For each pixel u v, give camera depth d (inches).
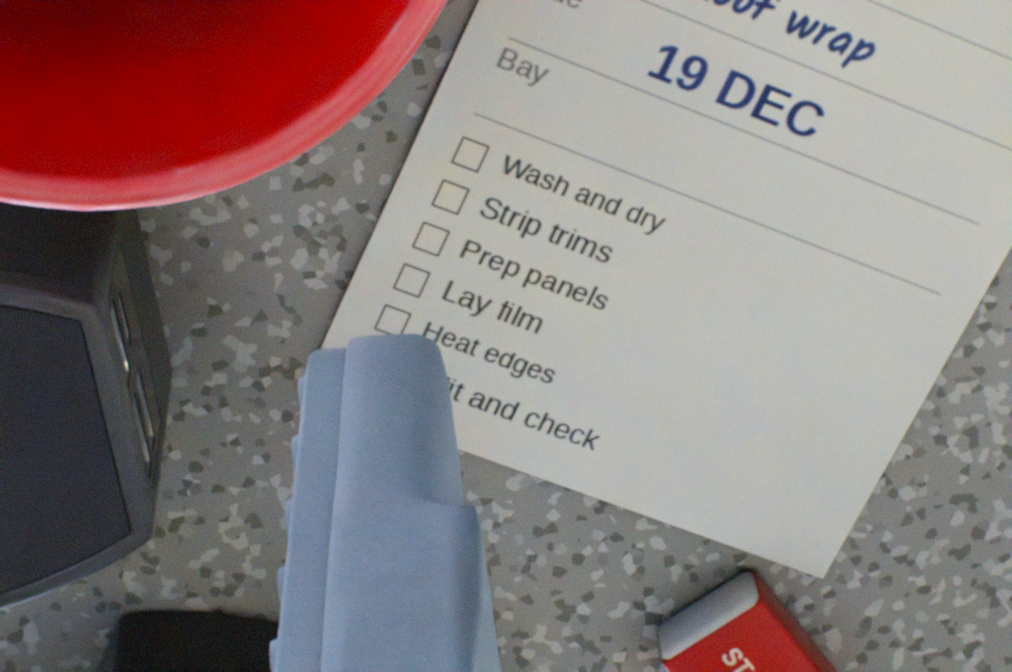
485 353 18.75
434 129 17.96
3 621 19.58
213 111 14.36
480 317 18.62
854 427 19.19
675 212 18.34
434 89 17.89
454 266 18.43
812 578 19.81
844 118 18.10
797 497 19.43
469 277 18.47
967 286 18.73
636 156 18.13
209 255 18.35
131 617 19.52
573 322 18.68
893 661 20.19
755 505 19.44
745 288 18.63
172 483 19.14
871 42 17.86
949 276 18.68
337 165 18.10
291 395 18.87
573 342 18.75
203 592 19.57
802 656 19.55
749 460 19.26
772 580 19.80
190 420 18.92
